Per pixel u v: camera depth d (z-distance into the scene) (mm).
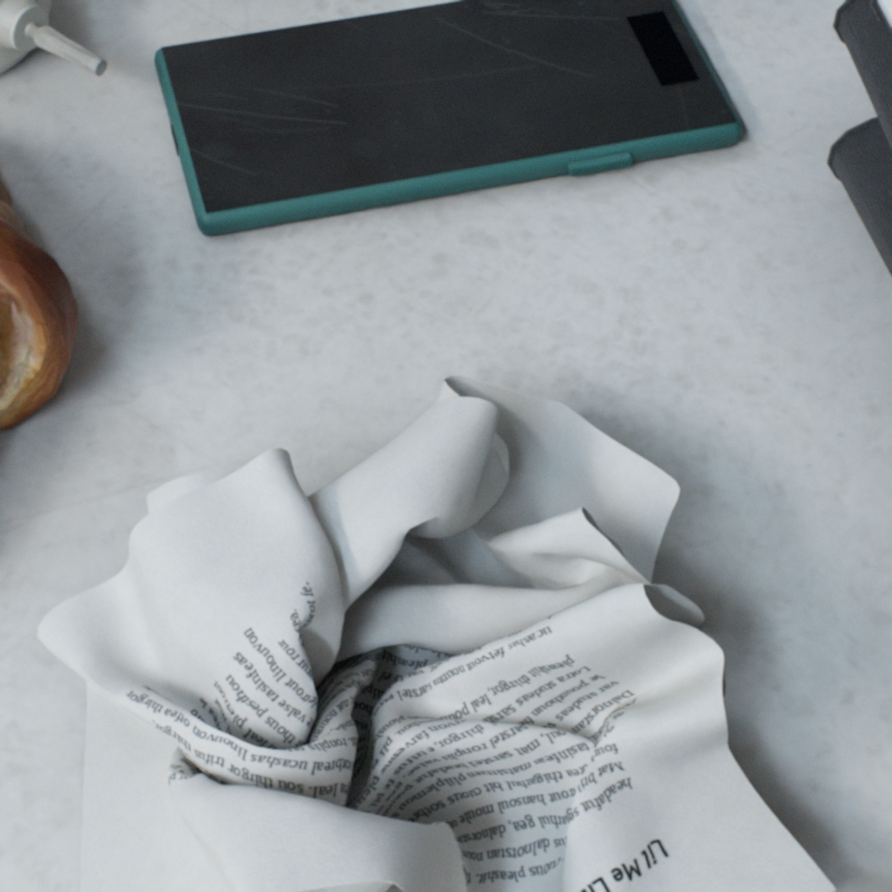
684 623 372
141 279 472
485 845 374
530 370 456
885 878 375
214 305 467
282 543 365
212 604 361
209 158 488
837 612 414
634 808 360
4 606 411
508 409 422
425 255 479
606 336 463
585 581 393
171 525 371
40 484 432
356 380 453
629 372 456
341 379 453
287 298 469
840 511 431
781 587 418
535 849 373
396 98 504
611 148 495
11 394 426
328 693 378
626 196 494
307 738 368
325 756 352
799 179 499
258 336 461
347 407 448
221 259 477
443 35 521
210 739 351
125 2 540
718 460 440
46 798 382
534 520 423
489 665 366
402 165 488
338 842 322
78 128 507
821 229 488
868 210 469
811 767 390
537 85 508
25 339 423
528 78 510
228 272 475
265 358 457
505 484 407
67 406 446
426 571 406
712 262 480
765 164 503
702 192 496
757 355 460
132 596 384
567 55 516
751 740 394
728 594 416
